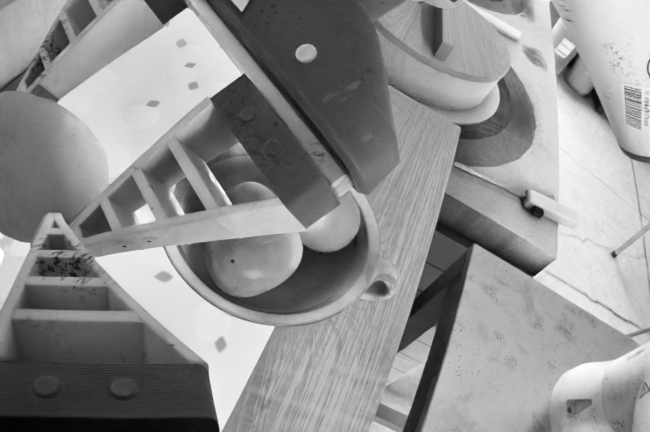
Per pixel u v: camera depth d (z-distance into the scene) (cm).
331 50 13.1
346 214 34.7
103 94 44.5
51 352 8.7
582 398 48.9
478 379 51.9
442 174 54.1
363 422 34.9
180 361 8.2
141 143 42.8
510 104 96.8
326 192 13.3
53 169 14.0
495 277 61.8
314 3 13.6
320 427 33.7
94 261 10.9
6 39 38.5
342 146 12.4
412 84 82.7
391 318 41.2
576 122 246.0
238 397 32.9
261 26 13.8
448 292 63.9
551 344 58.3
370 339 39.4
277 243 30.4
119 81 46.1
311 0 13.7
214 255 30.0
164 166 14.7
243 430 31.8
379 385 37.2
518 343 56.7
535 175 85.2
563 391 51.9
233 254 29.6
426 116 59.4
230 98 13.6
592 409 47.0
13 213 13.8
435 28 83.6
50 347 8.6
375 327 40.2
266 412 33.2
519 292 61.7
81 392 6.8
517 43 117.4
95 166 15.4
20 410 6.1
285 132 13.0
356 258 36.7
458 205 74.8
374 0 15.1
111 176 39.7
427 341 98.9
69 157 14.4
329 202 14.0
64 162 14.3
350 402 35.6
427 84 81.9
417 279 44.6
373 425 116.2
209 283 33.3
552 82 111.7
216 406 31.9
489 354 54.4
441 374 50.9
